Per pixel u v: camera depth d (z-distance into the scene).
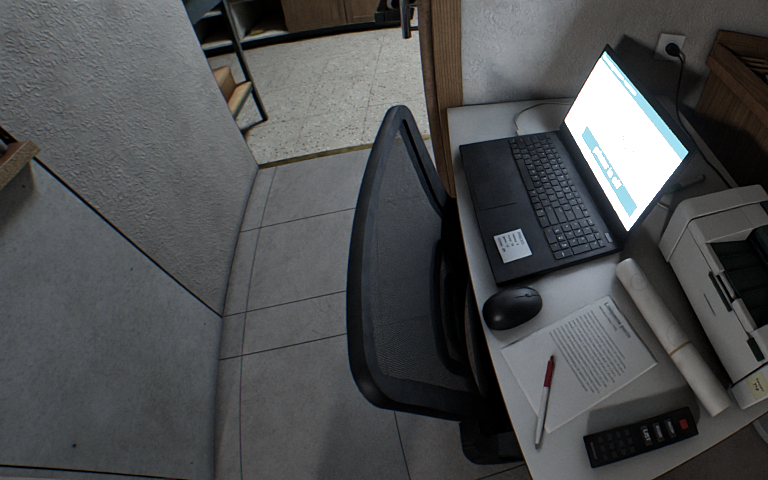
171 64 0.559
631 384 0.537
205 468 0.469
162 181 0.548
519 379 0.486
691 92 1.206
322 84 1.658
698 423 0.524
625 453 0.449
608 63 0.721
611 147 0.705
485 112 0.838
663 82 1.114
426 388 0.355
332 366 0.888
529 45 0.809
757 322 0.522
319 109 1.534
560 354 0.533
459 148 0.720
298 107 1.485
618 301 0.628
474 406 0.471
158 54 0.498
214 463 0.508
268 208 1.094
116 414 0.279
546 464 0.421
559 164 0.771
